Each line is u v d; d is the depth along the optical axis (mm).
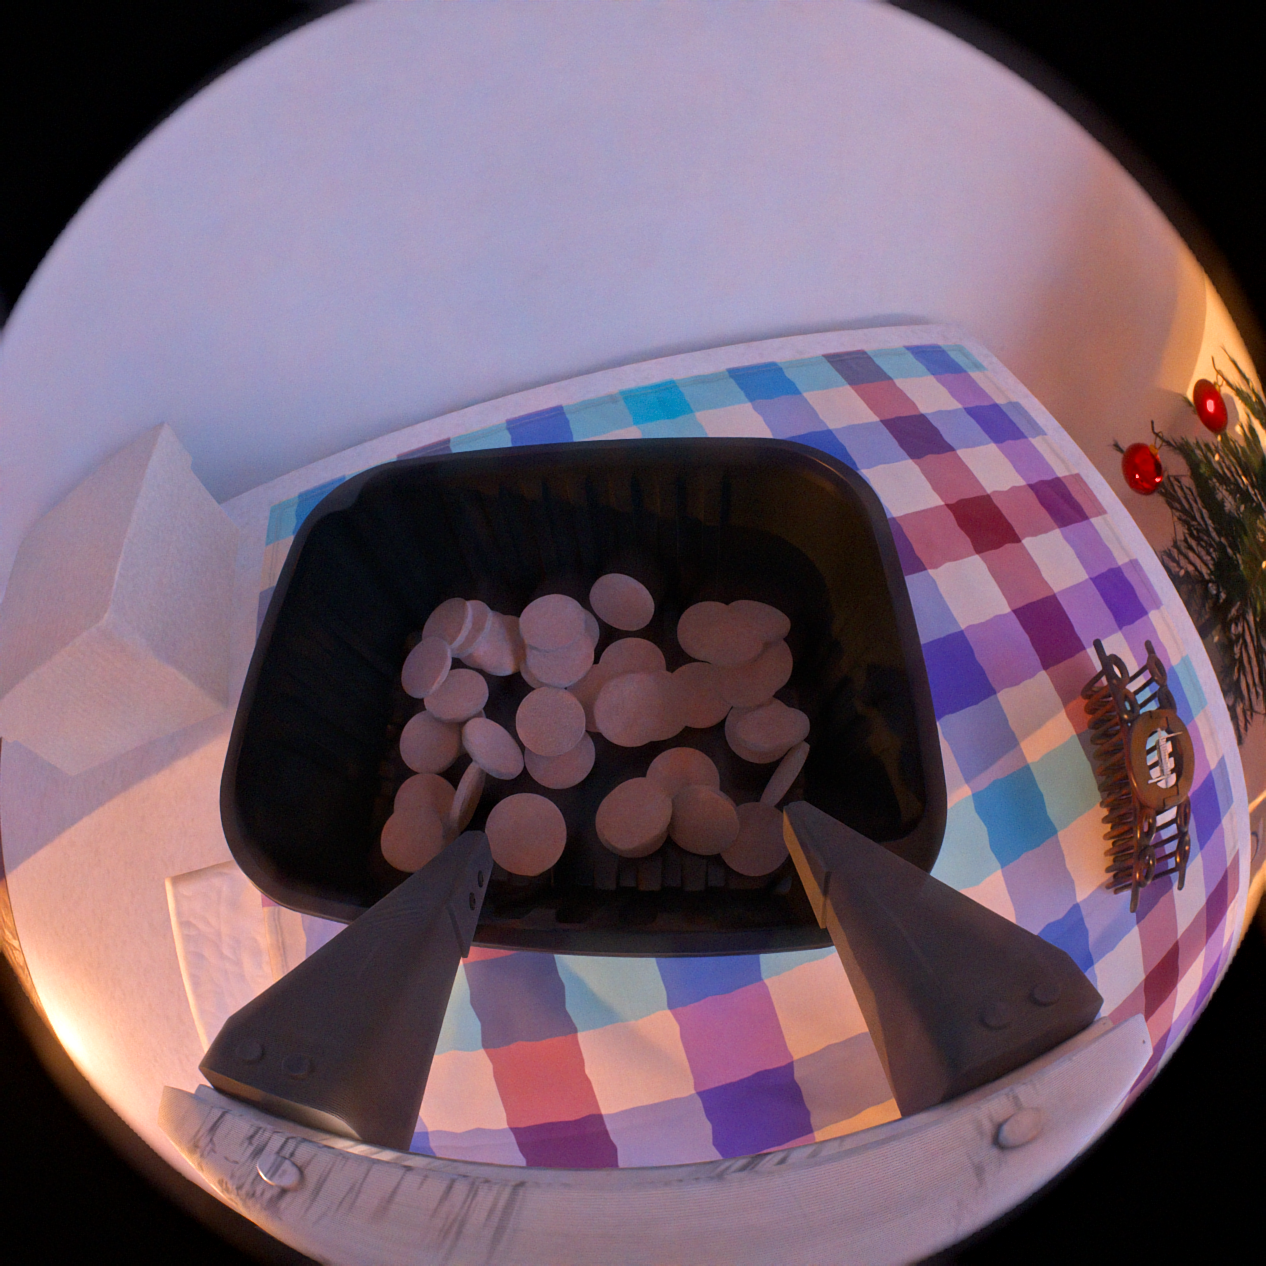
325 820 170
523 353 318
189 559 229
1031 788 183
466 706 209
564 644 210
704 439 175
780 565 210
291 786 157
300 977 66
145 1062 140
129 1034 147
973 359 311
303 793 162
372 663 206
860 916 76
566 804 200
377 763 206
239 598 265
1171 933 133
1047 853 169
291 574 166
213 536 258
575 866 189
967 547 239
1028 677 205
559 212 245
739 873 183
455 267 257
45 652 151
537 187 229
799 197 259
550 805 169
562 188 233
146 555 187
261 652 152
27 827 204
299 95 131
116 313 181
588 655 211
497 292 278
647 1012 164
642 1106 147
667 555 210
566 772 199
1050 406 469
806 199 260
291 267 221
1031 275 317
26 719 163
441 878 99
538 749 201
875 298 333
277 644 158
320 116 151
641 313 314
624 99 192
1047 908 159
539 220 247
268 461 319
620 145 217
